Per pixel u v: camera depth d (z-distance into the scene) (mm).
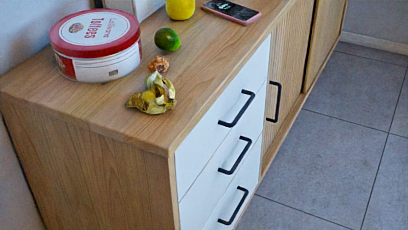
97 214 1046
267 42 1156
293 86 1758
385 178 1794
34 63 986
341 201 1705
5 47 956
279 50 1411
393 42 2512
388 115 2103
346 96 2222
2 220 1093
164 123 822
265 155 1624
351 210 1671
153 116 838
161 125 817
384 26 2491
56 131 917
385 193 1733
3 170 1050
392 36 2503
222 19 1140
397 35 2487
